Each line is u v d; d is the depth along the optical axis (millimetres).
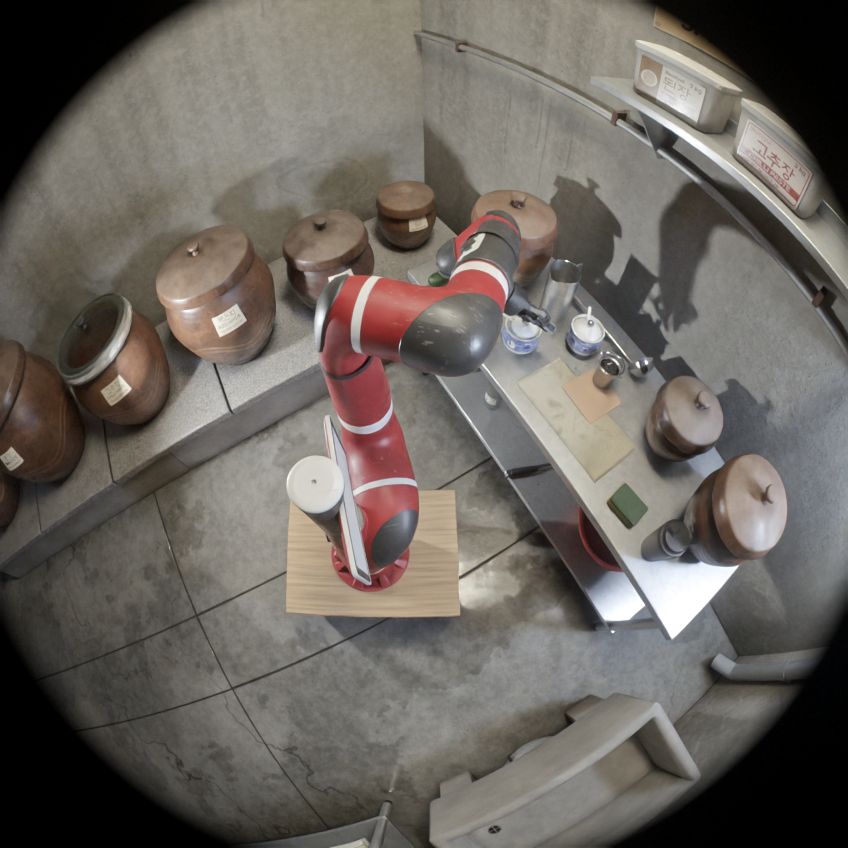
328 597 1071
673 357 1124
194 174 1283
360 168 1704
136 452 1409
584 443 1052
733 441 1007
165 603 1394
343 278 533
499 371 1153
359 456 845
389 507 799
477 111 1290
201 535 1530
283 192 1602
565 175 1136
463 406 1582
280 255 1878
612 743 746
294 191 1629
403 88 1427
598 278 1272
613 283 1219
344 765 1131
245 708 1221
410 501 821
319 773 1108
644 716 772
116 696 1162
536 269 1144
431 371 539
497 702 1247
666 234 920
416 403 1773
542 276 1311
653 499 981
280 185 1564
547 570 1463
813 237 404
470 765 1129
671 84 490
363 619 1400
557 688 1256
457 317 501
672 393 898
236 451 1691
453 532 1148
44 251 1043
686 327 1020
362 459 841
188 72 904
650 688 1210
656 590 876
